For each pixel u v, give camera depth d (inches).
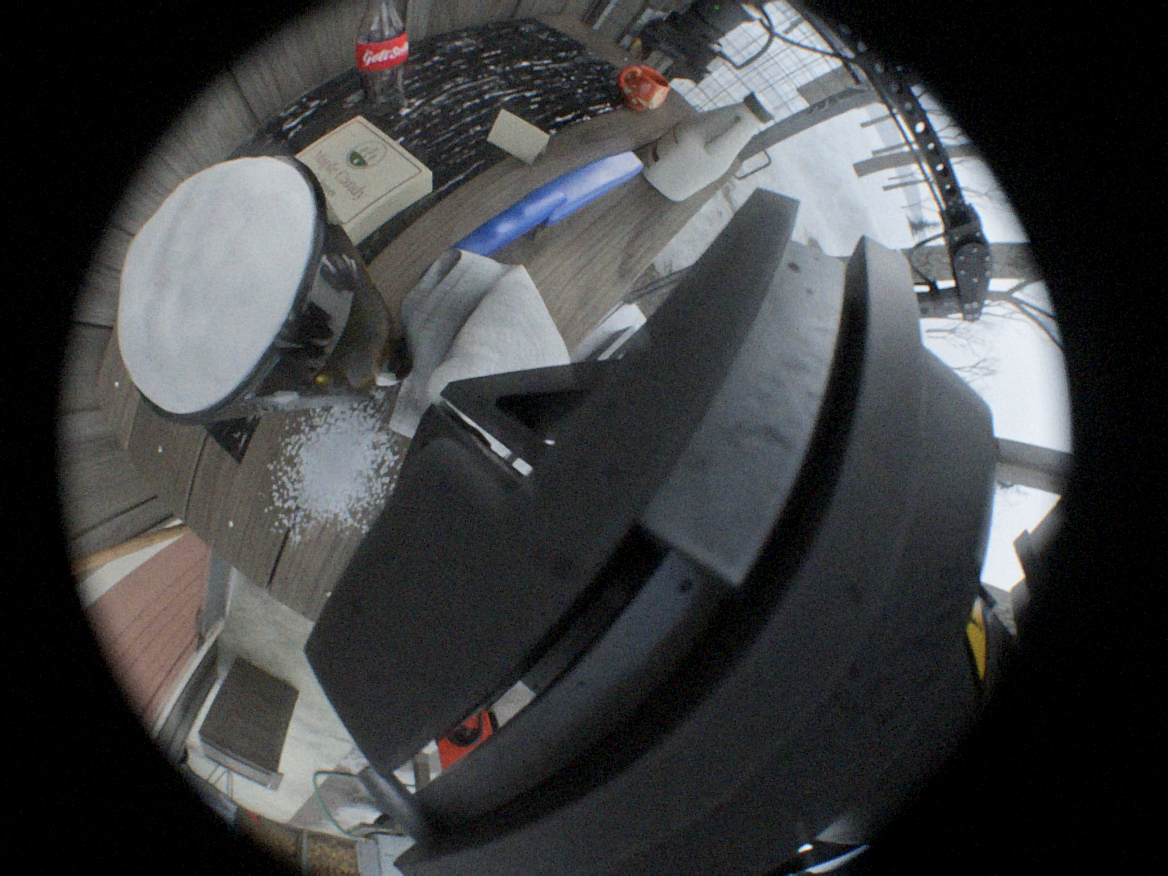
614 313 39.13
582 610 2.12
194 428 5.16
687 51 4.01
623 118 9.45
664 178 9.94
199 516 5.45
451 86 5.98
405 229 7.53
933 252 29.85
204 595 17.10
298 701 30.36
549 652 2.08
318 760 30.98
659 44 4.08
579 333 10.80
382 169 5.67
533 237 9.39
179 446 4.80
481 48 5.36
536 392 2.06
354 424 8.20
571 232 9.90
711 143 6.87
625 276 11.16
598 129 9.17
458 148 7.30
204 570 17.20
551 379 2.06
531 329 6.34
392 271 7.76
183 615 11.66
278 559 7.67
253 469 6.66
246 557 6.62
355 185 5.48
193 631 13.65
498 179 8.31
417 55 4.38
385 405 8.55
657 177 10.07
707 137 6.86
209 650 17.80
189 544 13.30
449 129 6.85
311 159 4.33
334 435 7.93
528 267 9.57
